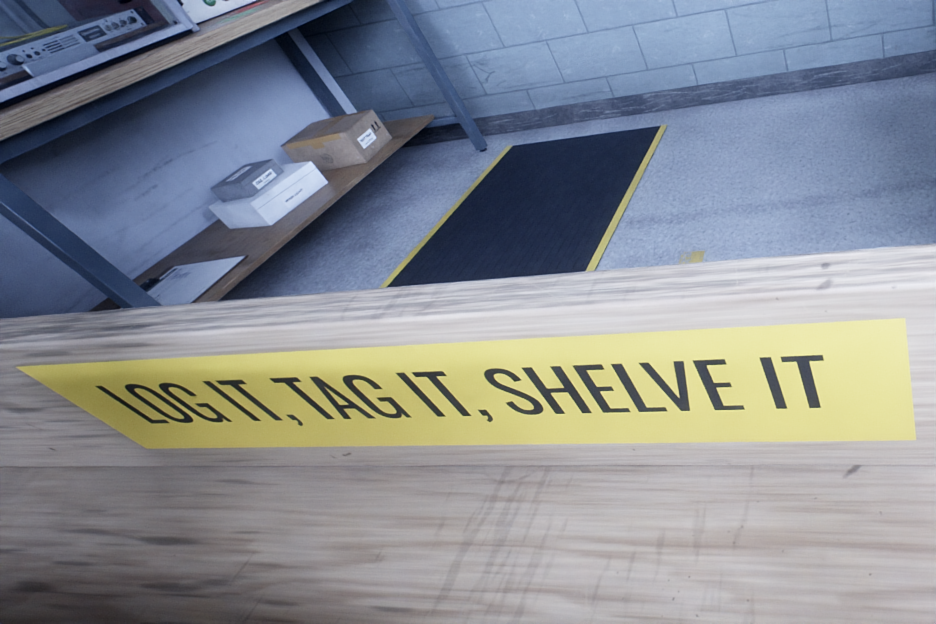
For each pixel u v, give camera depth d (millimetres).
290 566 211
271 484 243
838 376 166
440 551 204
